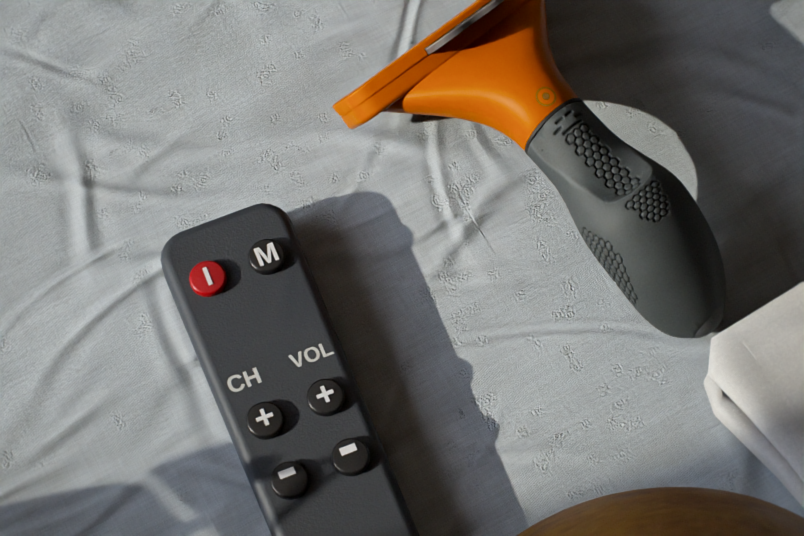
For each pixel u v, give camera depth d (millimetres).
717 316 646
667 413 651
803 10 714
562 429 650
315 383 635
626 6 715
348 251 677
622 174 637
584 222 638
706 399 653
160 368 660
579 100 648
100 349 663
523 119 644
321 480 624
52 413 654
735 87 701
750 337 641
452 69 655
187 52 710
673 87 701
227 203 685
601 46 708
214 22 715
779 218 680
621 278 638
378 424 651
